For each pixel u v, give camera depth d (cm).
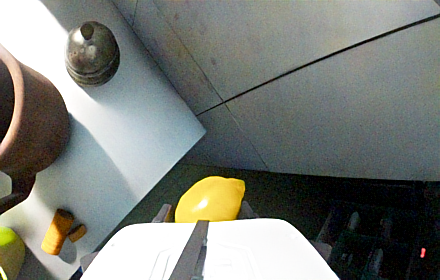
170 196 107.2
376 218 147.6
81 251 26.0
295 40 17.7
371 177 21.0
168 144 35.0
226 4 20.1
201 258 7.0
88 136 28.1
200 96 38.3
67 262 24.4
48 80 18.3
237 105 31.9
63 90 26.0
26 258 20.7
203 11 23.0
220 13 21.6
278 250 7.3
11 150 11.1
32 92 12.9
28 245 21.3
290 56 19.4
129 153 31.4
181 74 37.7
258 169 41.5
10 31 20.3
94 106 28.7
